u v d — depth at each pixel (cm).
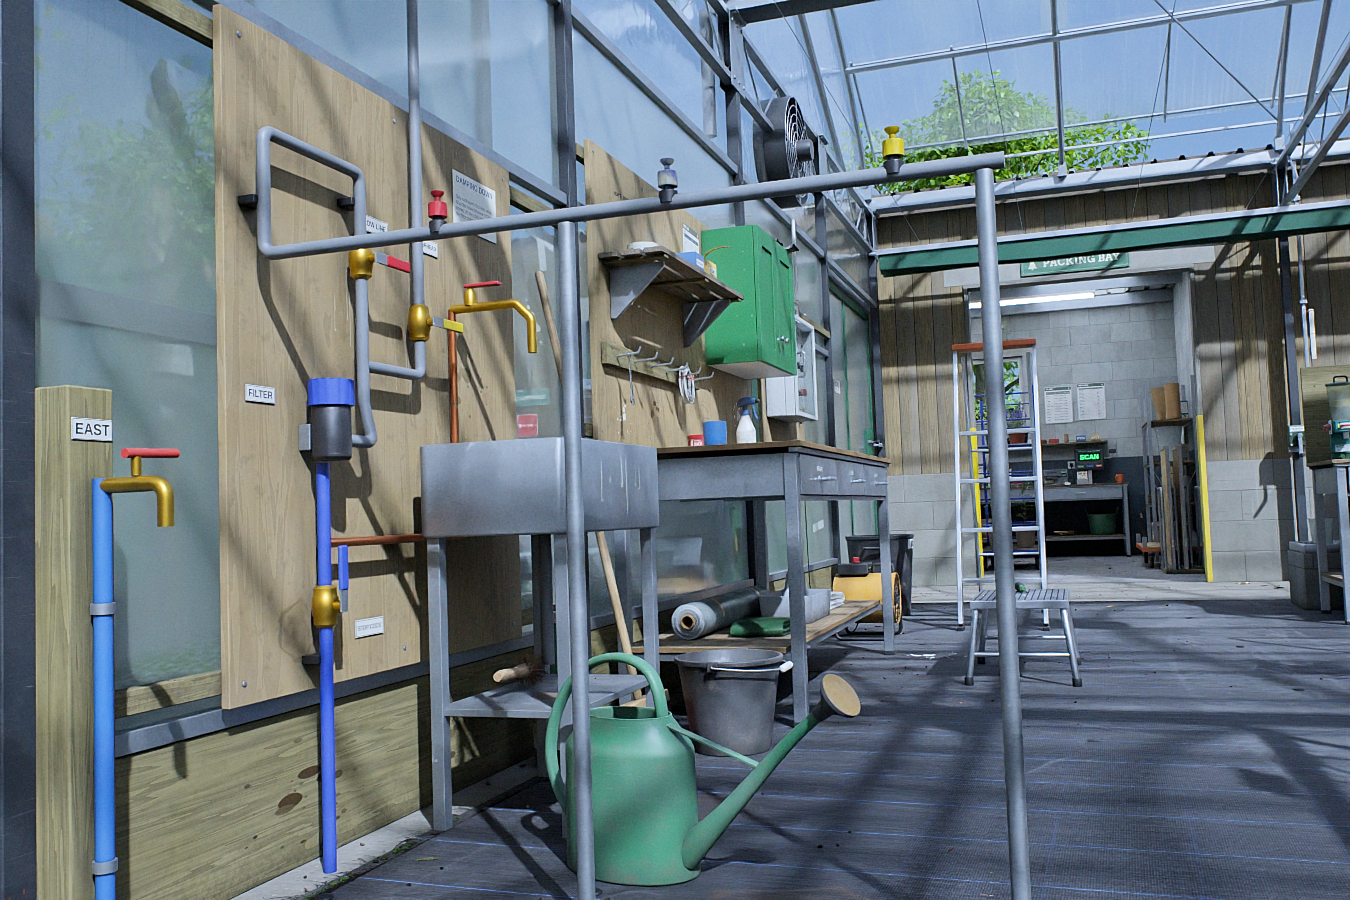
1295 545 658.5
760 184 178.7
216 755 202.2
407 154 264.9
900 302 940.3
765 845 224.4
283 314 219.9
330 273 234.7
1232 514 854.5
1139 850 212.7
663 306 428.3
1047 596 423.4
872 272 935.5
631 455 270.7
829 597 445.1
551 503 237.2
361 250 235.9
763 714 309.4
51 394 159.1
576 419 187.3
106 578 159.2
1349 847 210.1
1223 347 861.3
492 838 236.5
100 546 159.0
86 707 158.4
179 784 193.6
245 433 208.0
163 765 190.5
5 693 161.5
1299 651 469.5
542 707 242.3
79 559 158.6
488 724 294.4
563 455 237.5
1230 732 315.2
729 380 506.3
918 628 609.7
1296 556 651.8
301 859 222.3
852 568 572.1
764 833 232.9
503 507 240.7
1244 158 845.6
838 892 195.5
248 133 213.1
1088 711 353.8
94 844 158.5
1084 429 1358.7
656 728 206.8
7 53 167.3
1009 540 164.6
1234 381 857.9
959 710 363.5
